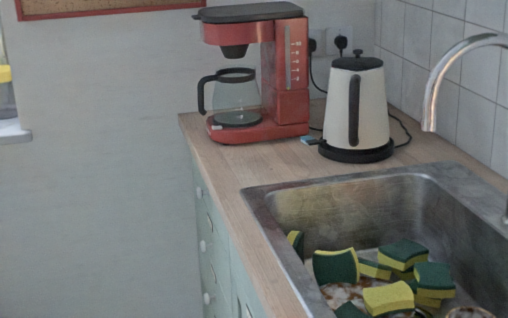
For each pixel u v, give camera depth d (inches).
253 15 62.75
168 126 78.02
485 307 50.63
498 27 55.28
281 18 63.47
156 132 77.95
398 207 59.49
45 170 76.53
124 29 73.11
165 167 79.69
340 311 48.37
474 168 59.22
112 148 77.42
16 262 79.58
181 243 83.63
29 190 76.91
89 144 76.64
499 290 48.75
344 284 54.07
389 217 59.57
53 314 83.02
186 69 76.18
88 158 77.18
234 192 56.67
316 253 54.47
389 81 77.12
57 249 80.18
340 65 60.15
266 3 68.33
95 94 74.83
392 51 75.38
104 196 79.21
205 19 63.17
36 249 79.58
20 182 76.36
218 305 72.38
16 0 68.86
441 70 43.42
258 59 77.69
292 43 64.50
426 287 50.75
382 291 51.35
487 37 43.38
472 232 51.78
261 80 71.60
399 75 74.39
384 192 58.76
